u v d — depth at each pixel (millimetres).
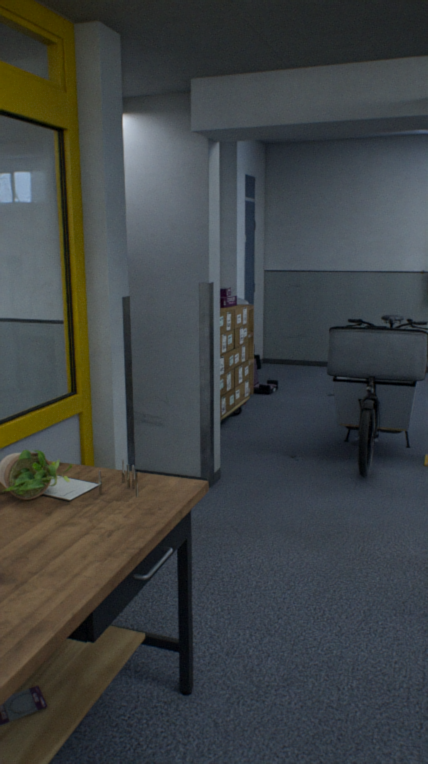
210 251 3974
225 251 6771
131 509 1958
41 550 1698
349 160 7867
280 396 6836
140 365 4271
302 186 8120
